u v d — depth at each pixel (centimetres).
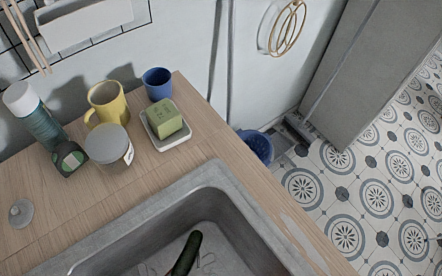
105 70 56.9
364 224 135.0
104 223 43.1
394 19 89.5
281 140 164.4
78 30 36.2
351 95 132.4
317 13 98.9
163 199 46.5
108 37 50.8
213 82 90.8
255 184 49.8
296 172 152.3
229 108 94.1
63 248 39.5
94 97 50.4
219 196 51.9
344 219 136.5
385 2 88.7
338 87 137.7
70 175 47.5
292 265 41.1
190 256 58.8
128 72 62.3
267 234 44.1
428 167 160.8
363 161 160.0
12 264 36.2
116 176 48.5
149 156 51.6
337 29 117.9
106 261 45.9
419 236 130.6
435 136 179.4
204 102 60.8
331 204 141.5
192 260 58.7
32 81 45.2
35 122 40.2
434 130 183.3
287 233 44.6
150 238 52.4
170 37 62.6
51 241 39.9
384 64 105.3
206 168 50.7
